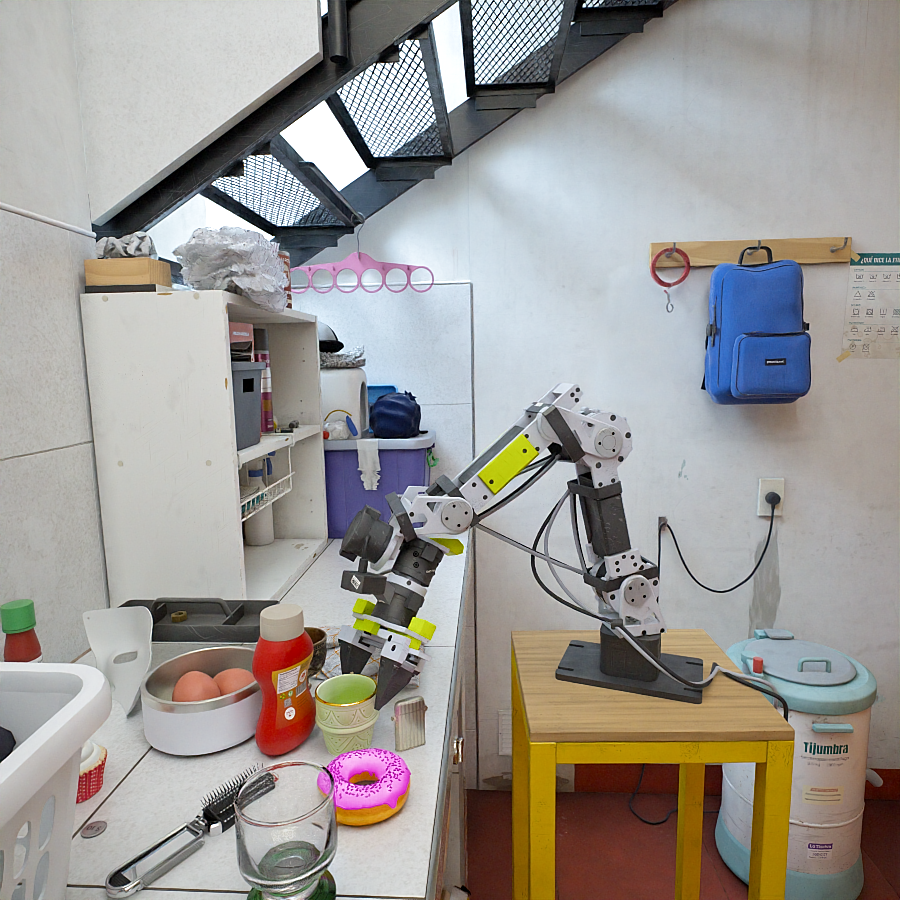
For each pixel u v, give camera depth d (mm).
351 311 1927
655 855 1831
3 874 459
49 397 1012
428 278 1904
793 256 1808
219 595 1142
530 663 1021
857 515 1918
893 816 1969
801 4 1732
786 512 1931
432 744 815
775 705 951
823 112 1767
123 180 1118
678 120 1793
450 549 893
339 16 1061
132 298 1075
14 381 938
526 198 1849
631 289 1866
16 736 574
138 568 1145
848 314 1837
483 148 1836
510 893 1710
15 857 639
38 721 572
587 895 1699
